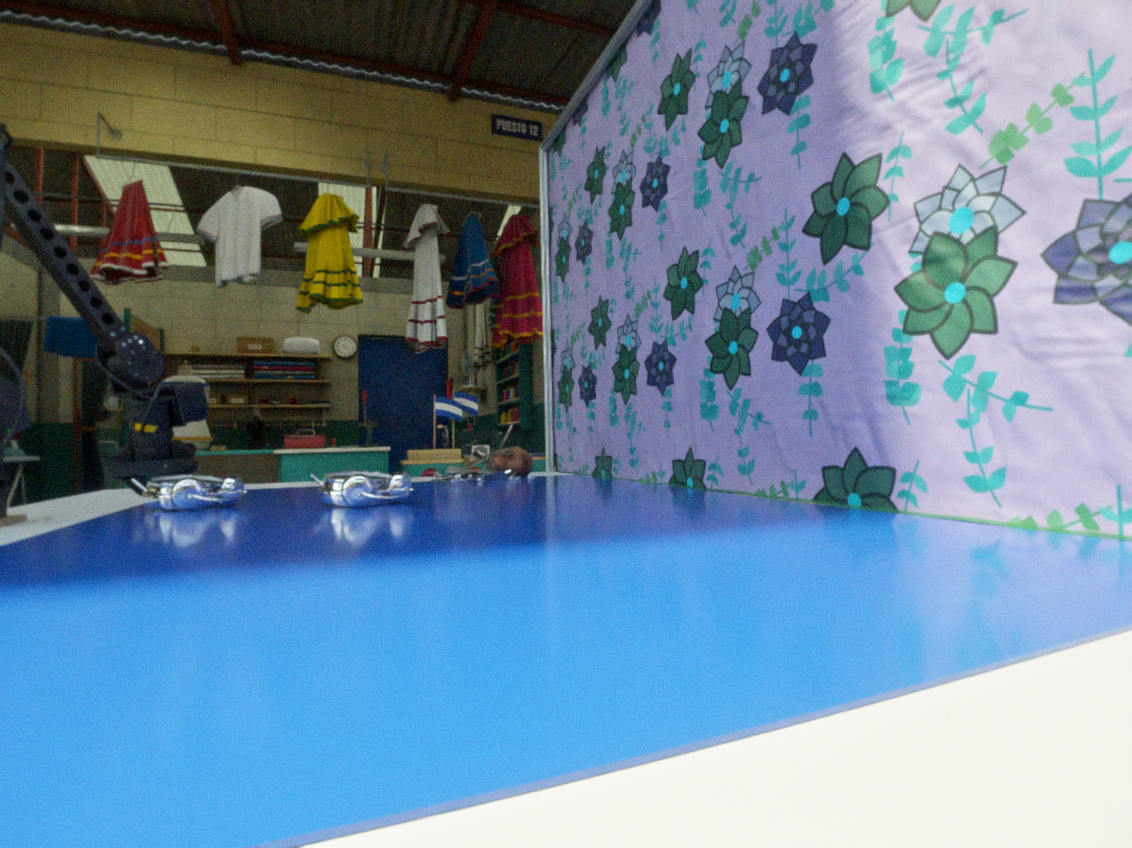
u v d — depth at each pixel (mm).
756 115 893
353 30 3007
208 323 5835
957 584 343
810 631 270
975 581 348
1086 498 494
